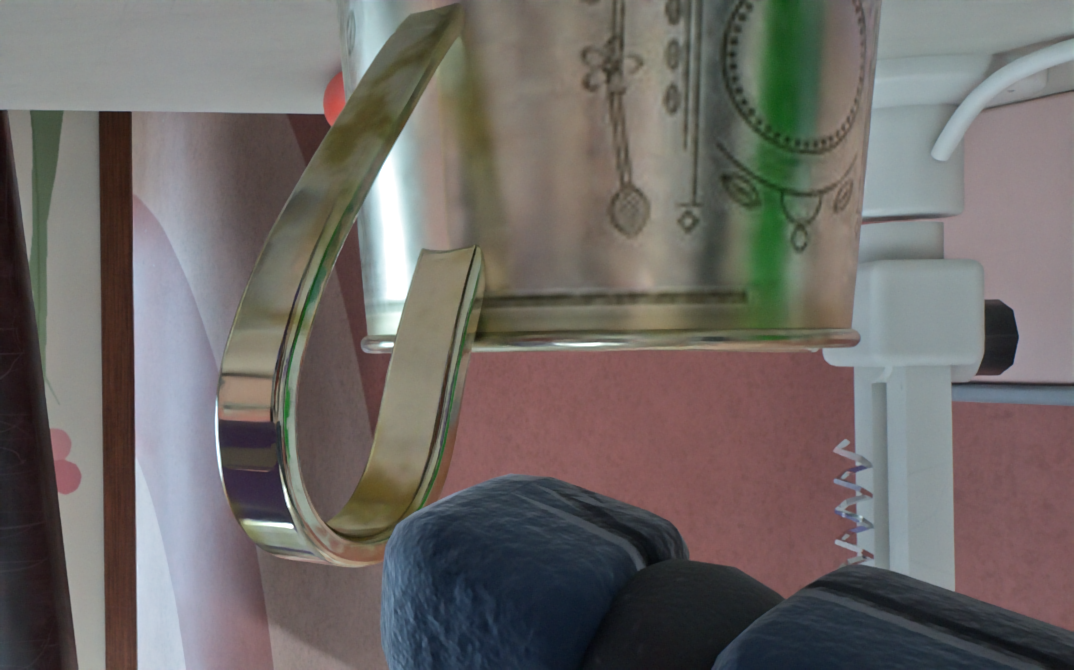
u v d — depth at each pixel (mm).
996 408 520
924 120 427
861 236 444
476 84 184
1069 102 466
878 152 432
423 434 183
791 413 628
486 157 184
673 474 714
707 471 687
